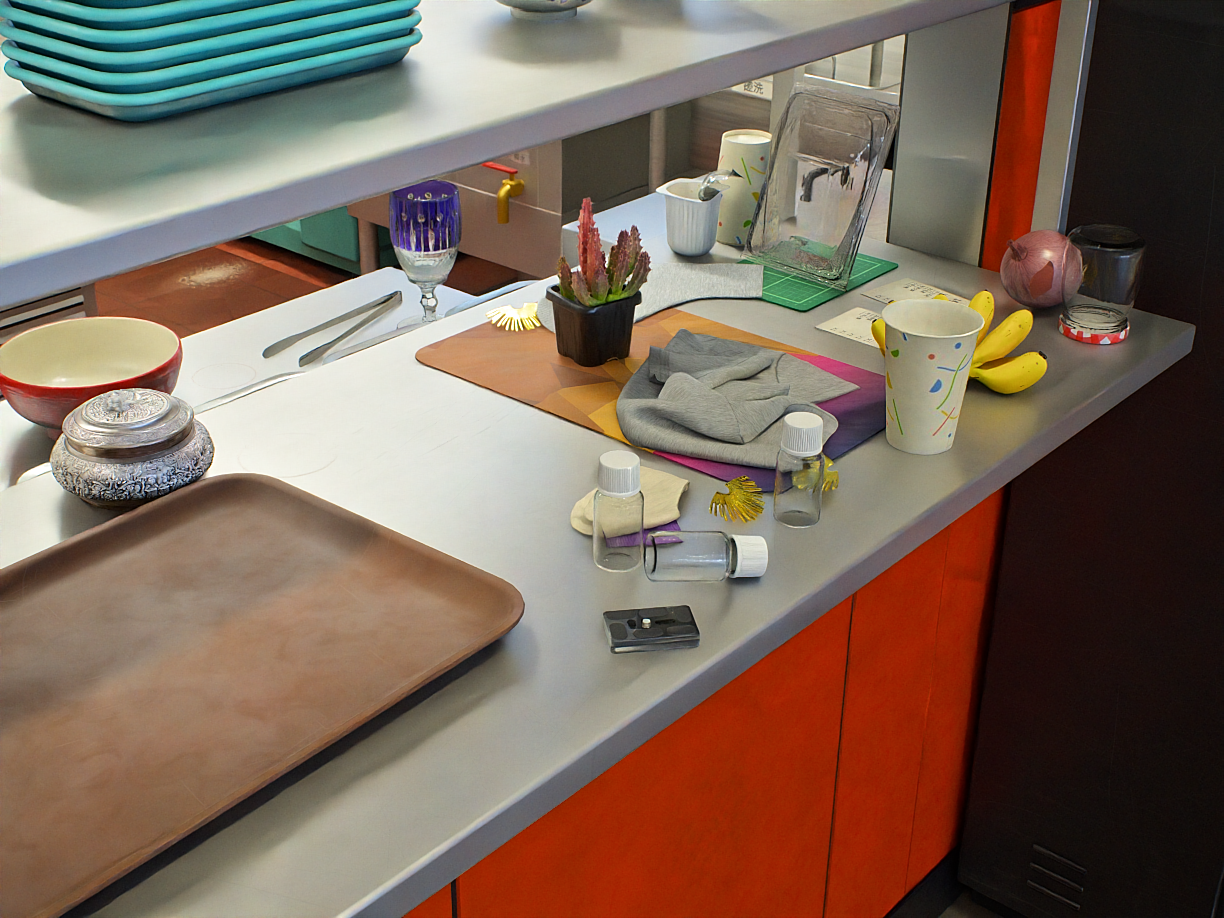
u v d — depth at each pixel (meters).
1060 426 1.419
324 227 4.273
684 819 1.623
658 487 1.275
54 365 1.825
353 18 1.028
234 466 1.316
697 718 1.580
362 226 3.967
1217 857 1.943
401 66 1.081
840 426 1.392
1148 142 1.699
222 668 1.057
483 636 1.065
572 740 1.000
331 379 1.469
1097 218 1.765
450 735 1.003
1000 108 1.676
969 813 2.174
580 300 1.461
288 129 0.944
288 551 1.190
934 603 1.932
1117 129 1.716
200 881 0.884
